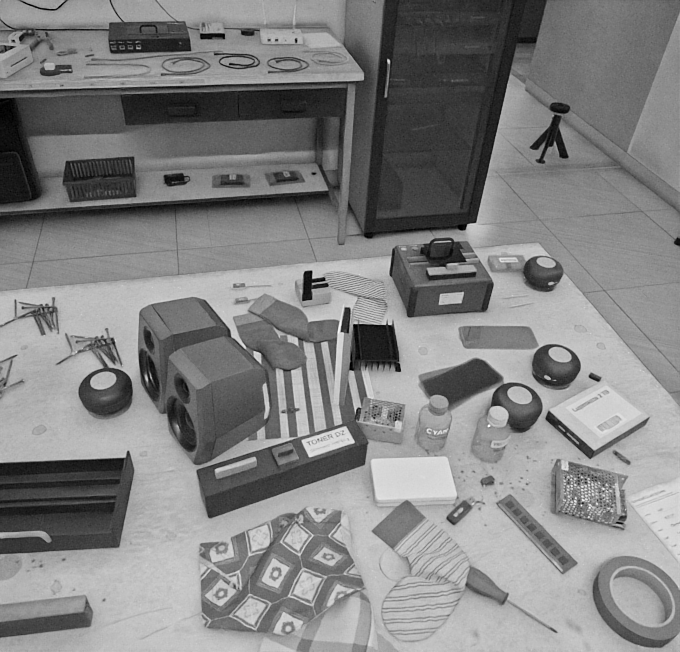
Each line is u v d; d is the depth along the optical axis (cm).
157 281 131.1
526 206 321.8
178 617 77.7
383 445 100.5
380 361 115.8
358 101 267.8
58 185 280.5
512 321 127.1
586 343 122.9
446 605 79.9
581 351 121.0
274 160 311.1
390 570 84.0
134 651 74.4
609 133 372.4
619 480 95.1
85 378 101.4
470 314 128.1
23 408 102.5
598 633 79.0
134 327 119.5
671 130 324.2
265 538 83.4
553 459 100.1
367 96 253.7
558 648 77.3
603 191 339.5
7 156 250.2
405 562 85.0
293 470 89.7
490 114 257.9
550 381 110.8
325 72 227.9
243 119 235.1
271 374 111.3
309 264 139.0
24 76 208.5
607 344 123.1
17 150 254.0
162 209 299.9
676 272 281.2
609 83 367.5
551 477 97.2
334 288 132.2
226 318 123.0
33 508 86.2
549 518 91.6
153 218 293.1
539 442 102.7
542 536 88.8
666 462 100.9
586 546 88.4
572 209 321.8
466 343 120.9
